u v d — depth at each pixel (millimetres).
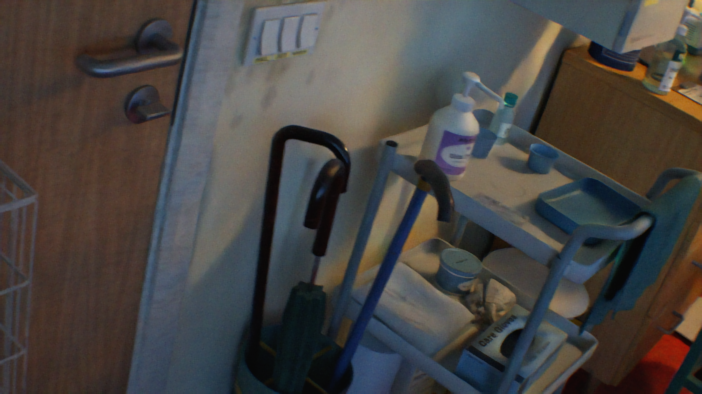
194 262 1380
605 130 2080
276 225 1514
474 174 1572
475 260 1821
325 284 1766
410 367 1883
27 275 1100
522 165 1662
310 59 1350
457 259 1806
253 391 1464
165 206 1246
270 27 1217
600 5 1646
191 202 1271
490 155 1662
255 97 1292
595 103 2079
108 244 1198
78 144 1062
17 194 1021
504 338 1611
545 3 1716
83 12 965
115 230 1195
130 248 1239
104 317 1269
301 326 1366
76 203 1109
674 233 1418
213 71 1166
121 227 1202
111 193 1153
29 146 1000
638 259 1339
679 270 2086
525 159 1690
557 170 1687
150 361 1391
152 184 1209
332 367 1605
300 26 1272
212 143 1242
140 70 989
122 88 1074
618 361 2203
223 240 1412
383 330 1607
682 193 1412
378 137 1636
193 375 1546
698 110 1978
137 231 1233
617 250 1431
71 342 1236
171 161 1215
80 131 1054
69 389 1284
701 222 1991
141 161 1168
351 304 1640
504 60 1895
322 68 1387
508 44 1871
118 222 1192
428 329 1639
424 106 1715
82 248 1160
